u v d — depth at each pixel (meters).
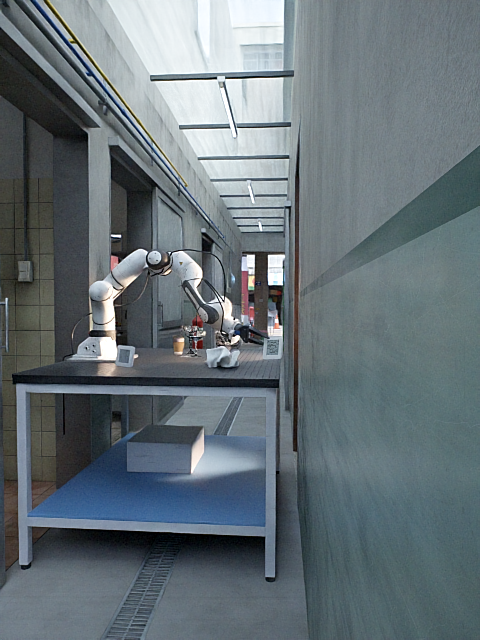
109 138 3.086
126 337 4.484
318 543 1.218
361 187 0.596
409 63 0.374
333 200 0.918
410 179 0.369
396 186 0.414
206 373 1.999
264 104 13.228
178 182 5.185
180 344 2.778
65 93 2.336
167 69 4.672
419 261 0.344
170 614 1.690
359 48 0.617
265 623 1.644
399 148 0.404
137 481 2.338
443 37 0.295
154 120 4.210
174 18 4.958
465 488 0.256
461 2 0.265
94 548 2.151
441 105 0.298
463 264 0.261
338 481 0.812
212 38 7.658
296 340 3.584
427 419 0.323
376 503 0.491
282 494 2.784
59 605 1.738
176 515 1.958
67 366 2.215
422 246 0.337
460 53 0.266
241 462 2.632
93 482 2.322
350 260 0.688
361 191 0.596
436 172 0.307
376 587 0.488
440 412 0.297
